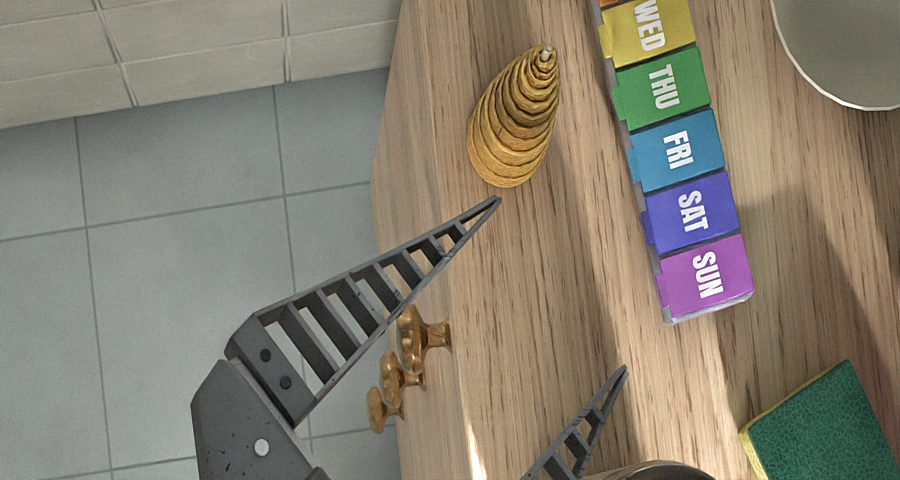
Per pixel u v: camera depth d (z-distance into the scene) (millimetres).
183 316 1702
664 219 833
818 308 857
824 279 857
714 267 832
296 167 1705
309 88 1707
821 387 832
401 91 1161
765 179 859
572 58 861
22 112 1660
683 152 834
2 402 1700
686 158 834
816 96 860
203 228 1704
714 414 856
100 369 1700
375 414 1470
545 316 857
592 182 859
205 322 1701
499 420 856
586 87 861
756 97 860
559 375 857
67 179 1706
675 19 836
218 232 1704
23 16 1386
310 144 1706
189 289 1702
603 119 860
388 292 708
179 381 1700
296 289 1702
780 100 860
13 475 1698
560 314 857
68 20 1414
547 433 856
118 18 1428
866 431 831
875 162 859
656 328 857
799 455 831
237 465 672
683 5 836
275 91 1707
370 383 1699
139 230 1704
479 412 856
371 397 1474
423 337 979
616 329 857
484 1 862
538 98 741
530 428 856
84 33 1454
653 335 857
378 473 1696
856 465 831
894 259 857
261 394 691
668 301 832
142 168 1706
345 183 1704
